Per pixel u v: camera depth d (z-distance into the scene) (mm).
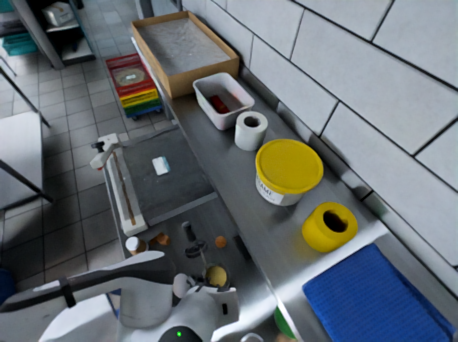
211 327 384
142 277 388
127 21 4258
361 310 324
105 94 2934
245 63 656
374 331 309
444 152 293
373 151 386
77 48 3413
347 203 437
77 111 2736
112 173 1040
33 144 2128
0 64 3363
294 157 411
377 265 358
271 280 357
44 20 3088
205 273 736
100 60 3431
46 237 1823
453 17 241
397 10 283
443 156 296
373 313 321
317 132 491
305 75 464
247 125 520
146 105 2508
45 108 2769
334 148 464
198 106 609
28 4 2667
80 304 852
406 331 309
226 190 454
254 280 831
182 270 852
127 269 385
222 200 446
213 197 1023
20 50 3160
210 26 775
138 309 379
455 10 238
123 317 384
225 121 522
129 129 2553
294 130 562
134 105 2439
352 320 316
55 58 3158
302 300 341
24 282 1629
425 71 282
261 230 405
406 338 305
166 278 408
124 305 388
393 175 369
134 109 2476
